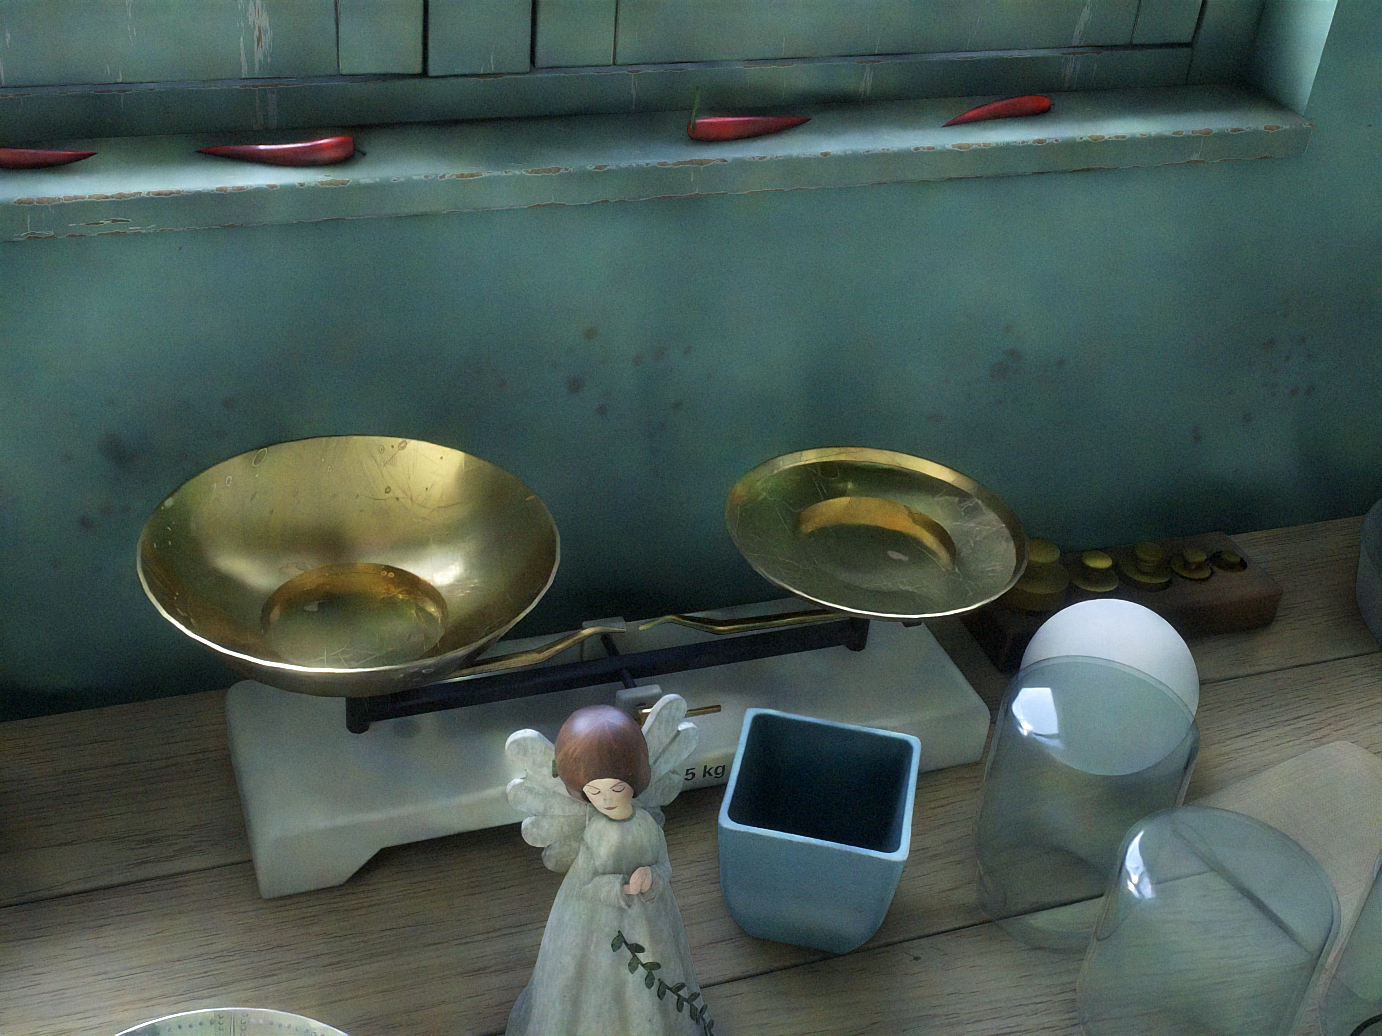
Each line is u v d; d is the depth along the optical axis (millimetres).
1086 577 1058
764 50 960
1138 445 1149
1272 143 1027
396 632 835
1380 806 947
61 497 896
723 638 963
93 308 845
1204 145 1010
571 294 934
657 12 926
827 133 948
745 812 855
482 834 882
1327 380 1177
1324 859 910
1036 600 1027
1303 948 864
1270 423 1182
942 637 1057
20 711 960
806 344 1007
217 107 872
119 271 839
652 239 932
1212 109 1036
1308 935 862
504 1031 781
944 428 1081
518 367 948
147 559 784
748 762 848
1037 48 1022
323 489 878
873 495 959
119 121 859
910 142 947
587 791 654
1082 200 1019
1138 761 938
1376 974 845
